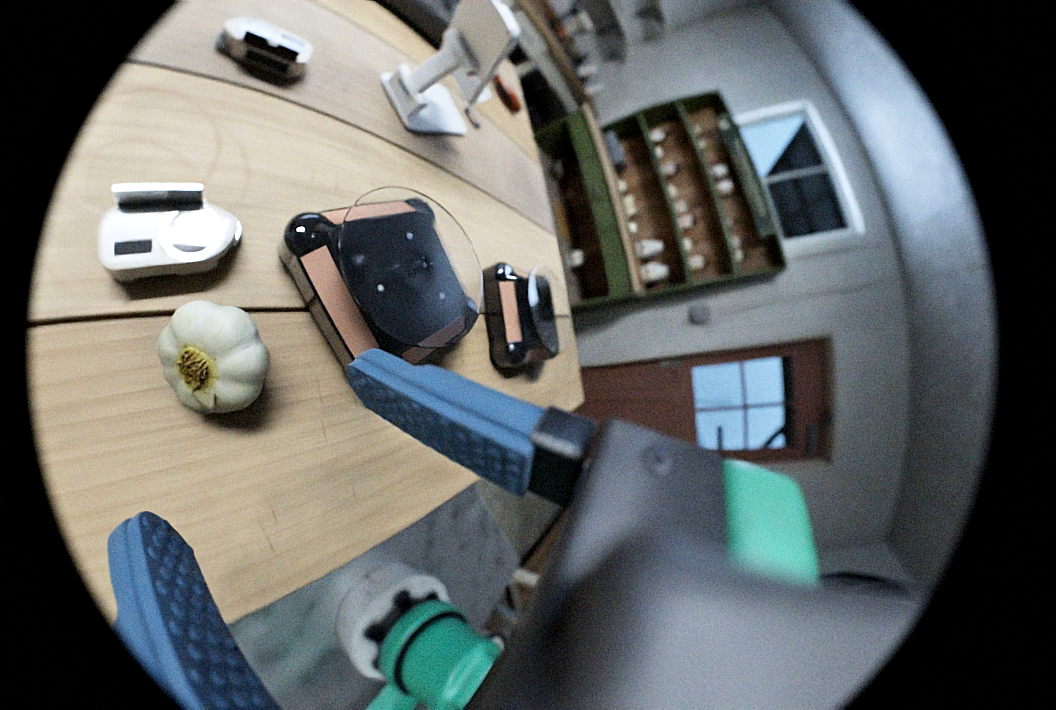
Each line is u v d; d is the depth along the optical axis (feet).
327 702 0.487
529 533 5.546
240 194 0.325
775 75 3.051
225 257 0.312
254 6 0.236
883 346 2.825
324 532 0.384
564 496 0.166
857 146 2.469
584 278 6.407
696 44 3.806
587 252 6.284
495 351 0.825
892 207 2.220
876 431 2.921
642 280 5.093
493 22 0.407
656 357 5.657
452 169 0.814
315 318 0.419
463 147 0.879
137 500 0.165
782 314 4.064
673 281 5.234
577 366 1.482
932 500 1.511
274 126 0.360
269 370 0.364
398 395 0.191
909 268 2.194
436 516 1.142
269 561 0.295
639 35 4.320
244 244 0.338
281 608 0.541
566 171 6.310
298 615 0.573
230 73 0.257
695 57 3.935
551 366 1.209
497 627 3.615
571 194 5.812
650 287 5.533
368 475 0.479
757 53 3.090
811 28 1.813
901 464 2.484
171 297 0.243
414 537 1.026
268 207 0.369
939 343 1.703
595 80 5.453
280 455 0.357
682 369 5.636
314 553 0.359
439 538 1.129
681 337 5.305
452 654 0.545
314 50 0.398
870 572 2.162
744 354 4.821
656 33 4.184
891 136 1.591
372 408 0.231
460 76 0.603
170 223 0.209
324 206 0.462
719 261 4.639
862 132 2.204
